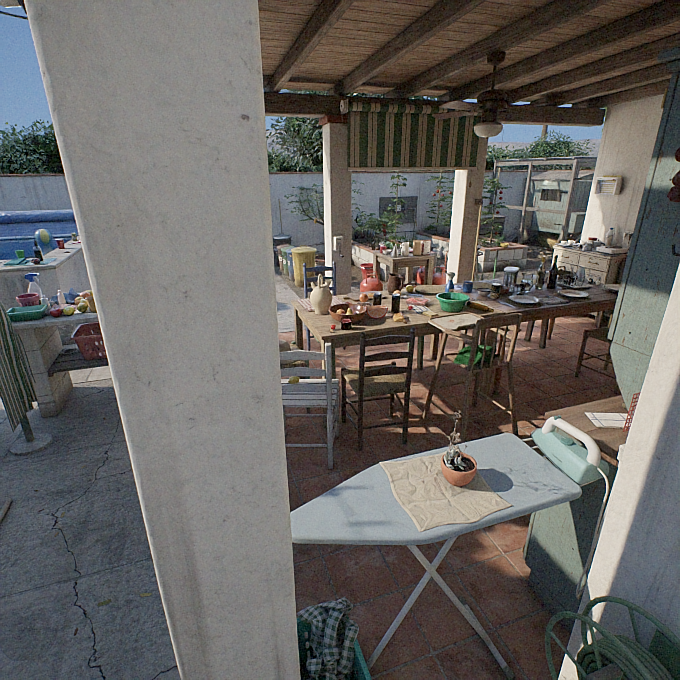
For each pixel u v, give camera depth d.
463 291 3.821
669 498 0.991
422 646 1.686
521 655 1.652
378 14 2.611
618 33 2.800
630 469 1.076
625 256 4.889
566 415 1.649
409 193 9.654
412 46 2.829
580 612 1.298
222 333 0.617
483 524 1.182
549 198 9.920
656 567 1.045
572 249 5.294
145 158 0.510
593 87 4.415
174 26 0.475
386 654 1.660
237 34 0.496
